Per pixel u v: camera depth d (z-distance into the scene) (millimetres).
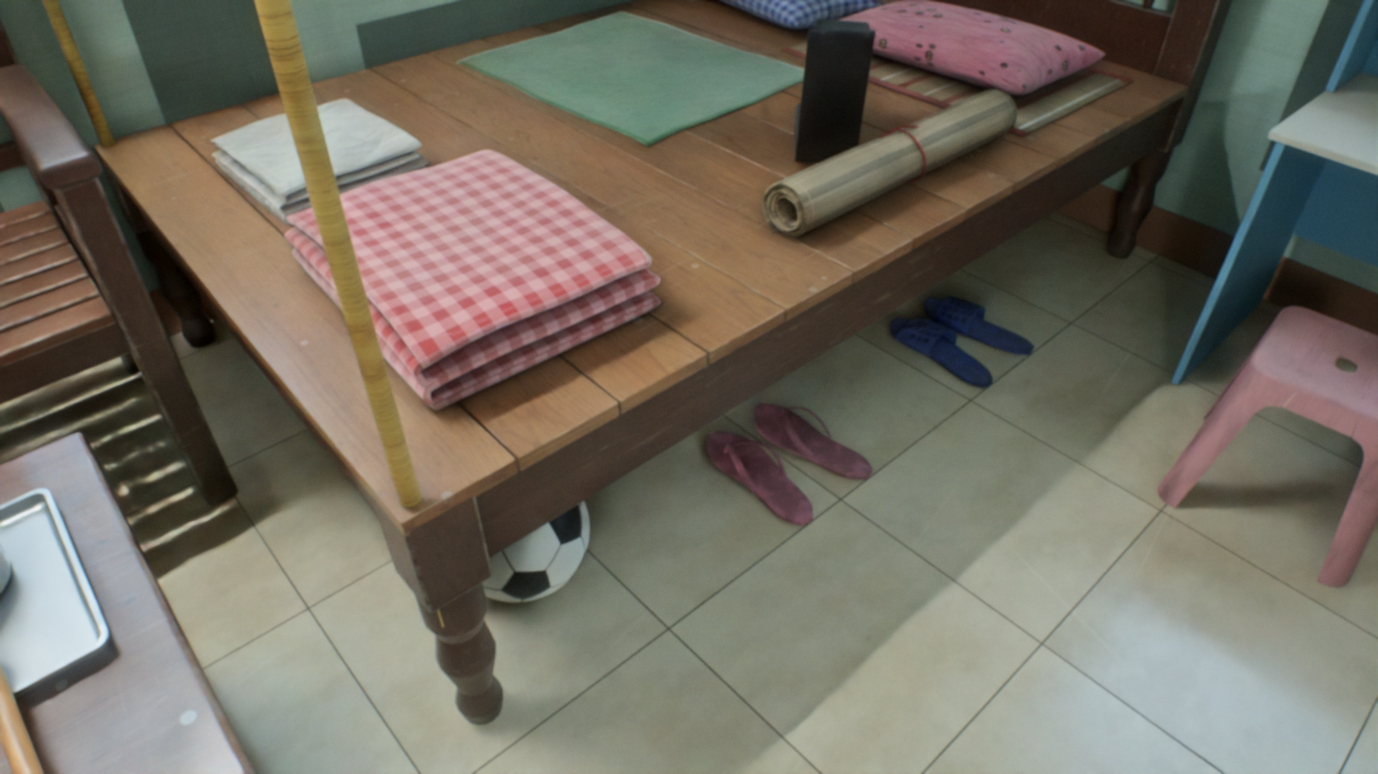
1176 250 2139
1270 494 1539
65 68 1524
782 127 1641
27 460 960
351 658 1280
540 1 2122
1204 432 1443
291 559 1422
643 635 1316
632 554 1437
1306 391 1301
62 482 935
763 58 1918
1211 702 1223
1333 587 1378
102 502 913
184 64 1657
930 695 1238
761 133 1619
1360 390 1302
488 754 1168
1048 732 1192
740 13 2191
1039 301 2013
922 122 1449
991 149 1575
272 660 1275
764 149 1565
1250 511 1508
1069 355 1855
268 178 1341
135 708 729
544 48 1968
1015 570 1411
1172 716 1208
